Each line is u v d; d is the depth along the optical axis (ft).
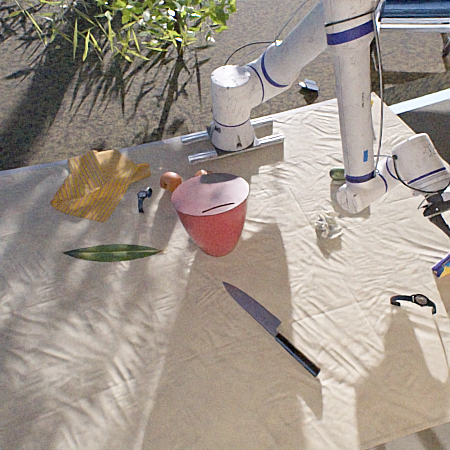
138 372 3.408
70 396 3.328
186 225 3.649
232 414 3.180
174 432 3.124
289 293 3.824
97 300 3.857
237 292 3.836
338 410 3.184
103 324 3.697
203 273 4.001
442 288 3.834
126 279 3.992
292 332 3.575
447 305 3.725
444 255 4.066
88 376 3.414
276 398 3.241
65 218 4.547
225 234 3.656
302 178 4.844
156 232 4.370
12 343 3.638
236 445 3.057
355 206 3.762
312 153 5.133
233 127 4.807
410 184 3.637
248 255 4.125
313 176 4.859
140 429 3.149
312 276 3.939
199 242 3.802
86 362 3.488
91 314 3.767
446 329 3.584
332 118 5.583
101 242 4.307
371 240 4.204
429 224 4.320
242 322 3.648
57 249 4.270
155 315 3.727
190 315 3.711
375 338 3.532
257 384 3.308
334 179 4.738
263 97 4.754
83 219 4.529
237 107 4.573
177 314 3.723
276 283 3.898
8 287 4.001
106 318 3.733
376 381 3.313
